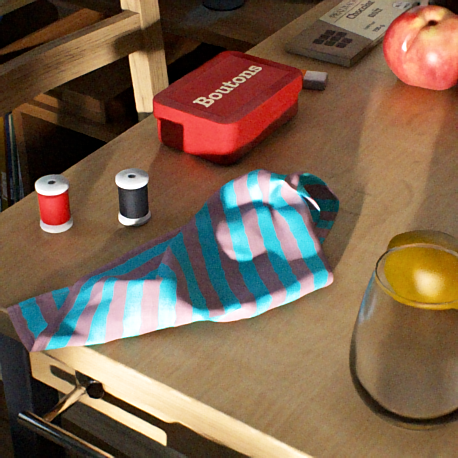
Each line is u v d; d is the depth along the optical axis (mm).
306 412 741
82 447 832
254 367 780
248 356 789
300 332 811
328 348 795
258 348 797
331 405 747
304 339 804
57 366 918
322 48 1196
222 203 928
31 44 1889
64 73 1342
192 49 1835
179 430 857
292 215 901
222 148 997
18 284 866
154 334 812
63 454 1031
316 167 1007
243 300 816
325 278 846
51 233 925
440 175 991
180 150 1032
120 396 884
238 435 740
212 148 1004
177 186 984
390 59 1115
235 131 986
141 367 782
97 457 824
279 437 722
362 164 1010
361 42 1207
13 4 1257
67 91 1715
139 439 1133
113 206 958
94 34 1354
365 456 708
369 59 1194
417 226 924
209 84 1045
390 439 720
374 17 1262
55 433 845
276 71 1065
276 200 920
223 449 835
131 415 887
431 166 1005
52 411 865
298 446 716
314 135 1057
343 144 1041
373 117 1084
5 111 1280
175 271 830
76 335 803
